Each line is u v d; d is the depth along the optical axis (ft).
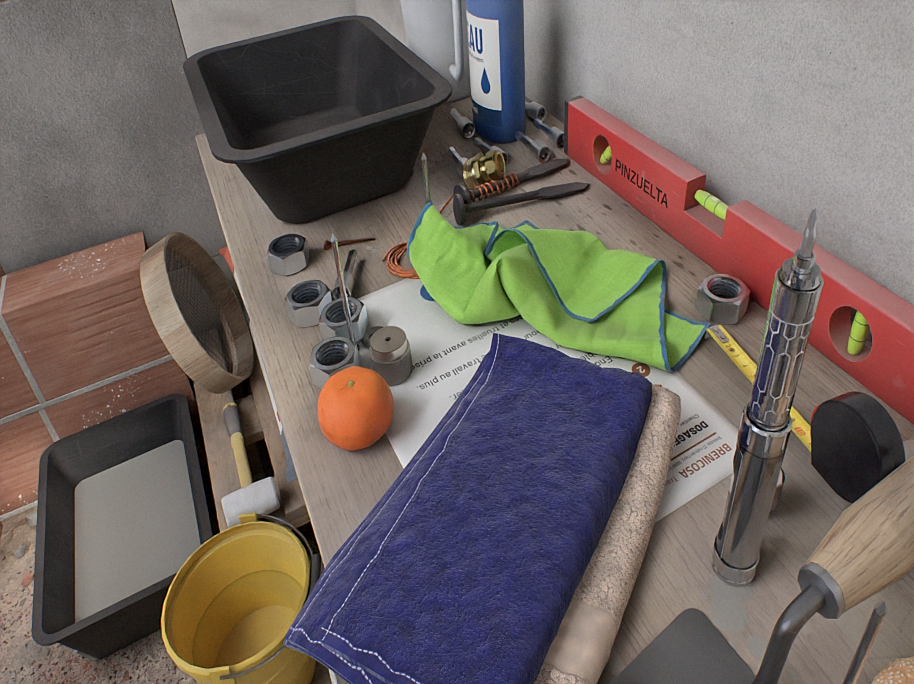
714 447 1.413
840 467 1.275
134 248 4.846
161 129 4.870
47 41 4.327
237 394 5.627
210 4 4.653
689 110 2.041
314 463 1.471
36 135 4.532
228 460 4.592
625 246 1.982
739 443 1.048
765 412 0.987
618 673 1.094
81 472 4.972
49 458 4.789
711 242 1.840
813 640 1.107
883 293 1.449
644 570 1.222
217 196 2.426
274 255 1.988
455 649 1.027
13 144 4.495
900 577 0.974
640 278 1.795
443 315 1.813
